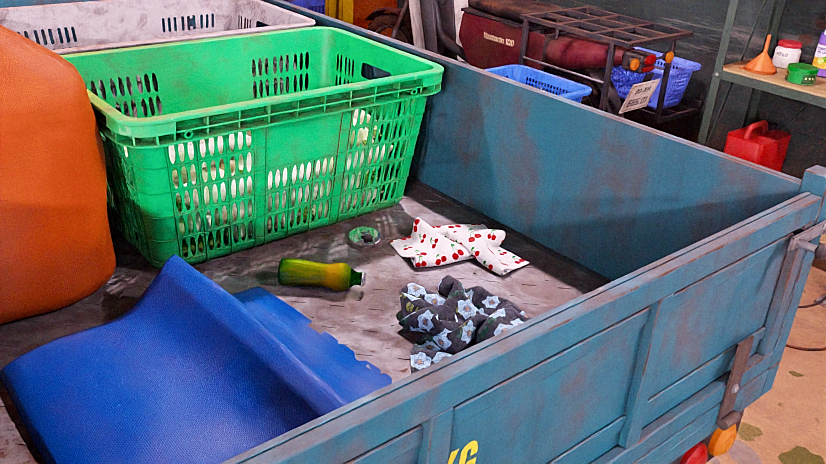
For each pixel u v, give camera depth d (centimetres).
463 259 161.5
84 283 135.5
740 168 130.9
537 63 354.0
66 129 125.4
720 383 123.5
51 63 124.6
